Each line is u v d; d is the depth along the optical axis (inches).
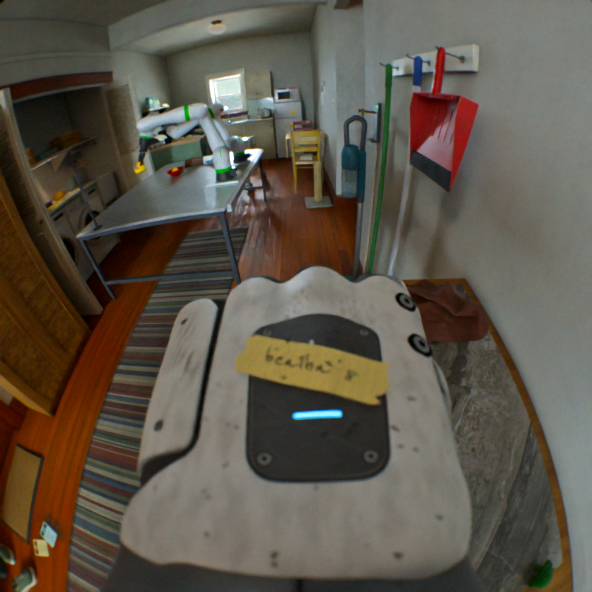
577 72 4.31
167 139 123.46
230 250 65.51
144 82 123.05
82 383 53.55
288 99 161.33
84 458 38.84
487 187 17.18
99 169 101.02
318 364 1.98
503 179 14.88
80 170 95.58
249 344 2.25
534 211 12.33
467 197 20.53
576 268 9.29
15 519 20.32
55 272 58.64
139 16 51.96
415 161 24.24
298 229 102.50
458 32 12.33
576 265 9.26
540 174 10.87
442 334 17.53
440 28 14.33
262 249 93.08
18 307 37.72
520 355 14.77
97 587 17.46
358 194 52.73
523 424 11.73
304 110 185.48
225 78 164.88
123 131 87.76
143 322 69.37
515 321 15.52
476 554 6.89
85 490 33.27
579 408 8.31
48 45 28.80
